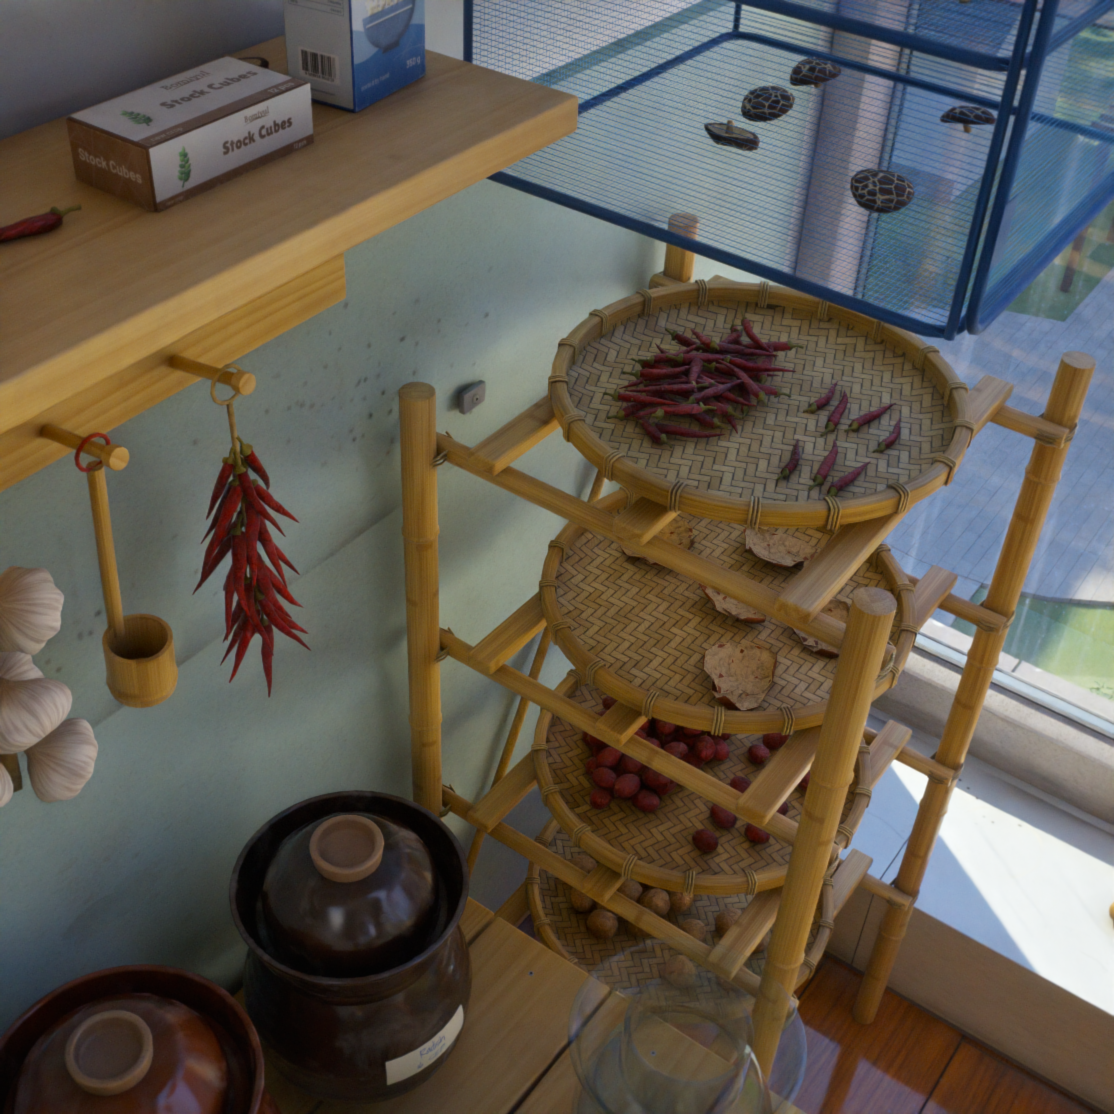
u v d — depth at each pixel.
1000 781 1.906
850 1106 1.721
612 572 1.339
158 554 0.976
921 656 1.934
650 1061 1.256
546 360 1.310
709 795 1.163
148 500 0.946
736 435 1.136
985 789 1.894
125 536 0.941
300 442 1.056
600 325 1.221
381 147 0.736
